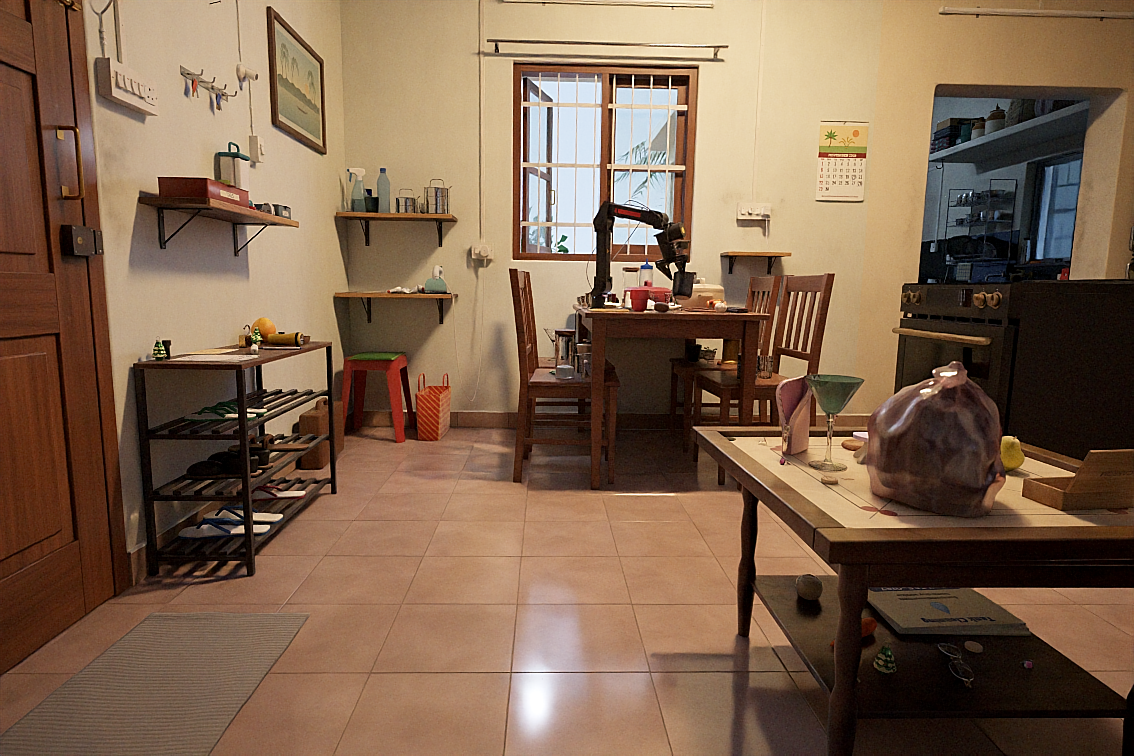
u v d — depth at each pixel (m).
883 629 1.319
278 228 2.743
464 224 3.699
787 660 1.475
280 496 2.312
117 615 1.631
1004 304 2.464
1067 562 0.986
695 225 3.735
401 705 1.297
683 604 1.734
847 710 1.037
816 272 3.791
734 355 3.430
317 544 2.094
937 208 6.967
